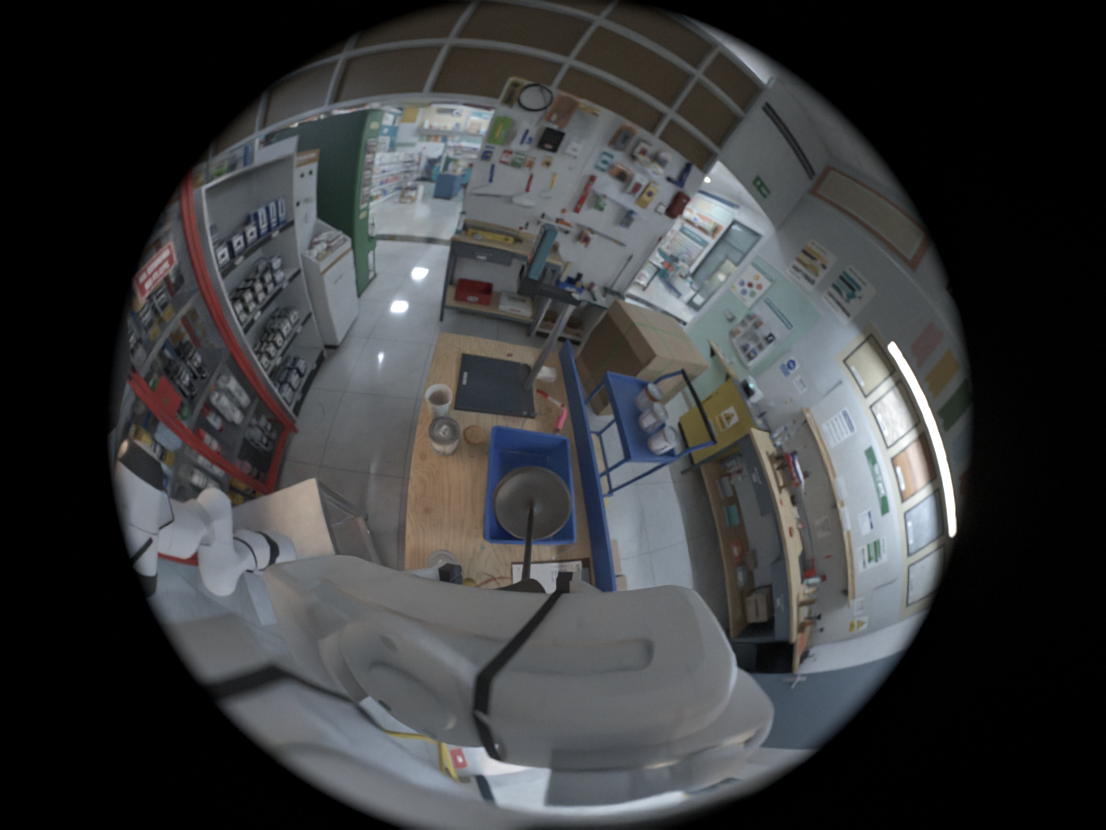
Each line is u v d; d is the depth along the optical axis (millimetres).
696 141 877
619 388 1237
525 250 1662
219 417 510
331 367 1490
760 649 1035
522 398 880
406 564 493
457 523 600
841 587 623
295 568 64
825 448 1156
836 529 909
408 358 1807
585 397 2284
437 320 2139
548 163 1231
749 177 967
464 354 891
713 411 2134
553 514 397
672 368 1772
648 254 1968
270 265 577
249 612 405
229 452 537
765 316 1816
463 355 887
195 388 284
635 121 851
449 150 3754
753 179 966
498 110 770
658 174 1191
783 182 806
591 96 680
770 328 1776
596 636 58
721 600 1606
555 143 1045
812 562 930
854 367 891
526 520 398
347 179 875
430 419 724
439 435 629
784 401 1662
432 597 83
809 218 882
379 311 1946
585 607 77
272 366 838
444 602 80
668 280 6922
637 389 1297
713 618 51
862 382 819
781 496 1294
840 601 559
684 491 2145
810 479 1302
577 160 1218
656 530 1802
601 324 2033
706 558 1817
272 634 432
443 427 645
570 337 2534
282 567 56
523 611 77
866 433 776
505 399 849
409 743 381
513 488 395
